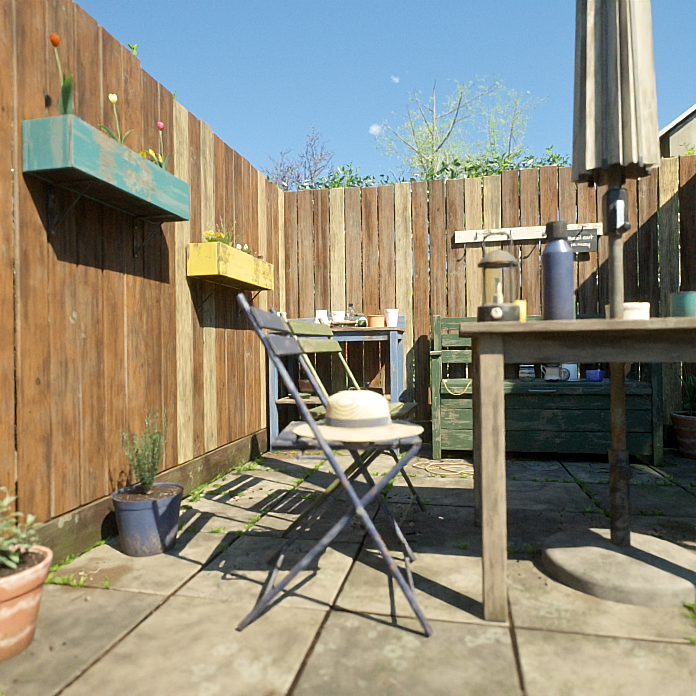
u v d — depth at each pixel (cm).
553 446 291.1
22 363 149.0
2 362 142.6
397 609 131.8
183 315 237.3
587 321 117.5
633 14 145.7
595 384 285.2
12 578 110.1
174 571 156.4
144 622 127.5
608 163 145.6
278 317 151.5
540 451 292.6
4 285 143.7
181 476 232.8
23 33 151.2
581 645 114.9
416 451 120.6
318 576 151.7
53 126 146.8
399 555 165.7
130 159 171.4
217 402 269.4
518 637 118.5
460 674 105.4
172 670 108.2
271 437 333.6
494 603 125.0
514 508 212.5
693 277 323.3
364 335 322.5
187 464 238.2
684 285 324.3
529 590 141.0
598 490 236.0
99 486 180.2
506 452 322.5
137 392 202.2
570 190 338.3
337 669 107.7
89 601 138.4
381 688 101.5
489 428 125.3
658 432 278.6
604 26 147.1
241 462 297.3
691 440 293.9
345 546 174.1
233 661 111.0
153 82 216.5
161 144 201.6
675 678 103.2
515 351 125.7
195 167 250.7
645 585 132.0
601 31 147.6
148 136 212.4
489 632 120.6
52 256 160.9
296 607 133.5
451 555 165.2
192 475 242.5
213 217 269.7
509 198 346.3
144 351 208.0
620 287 150.9
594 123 147.9
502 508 124.6
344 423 131.9
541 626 123.0
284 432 137.3
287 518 203.5
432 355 304.1
